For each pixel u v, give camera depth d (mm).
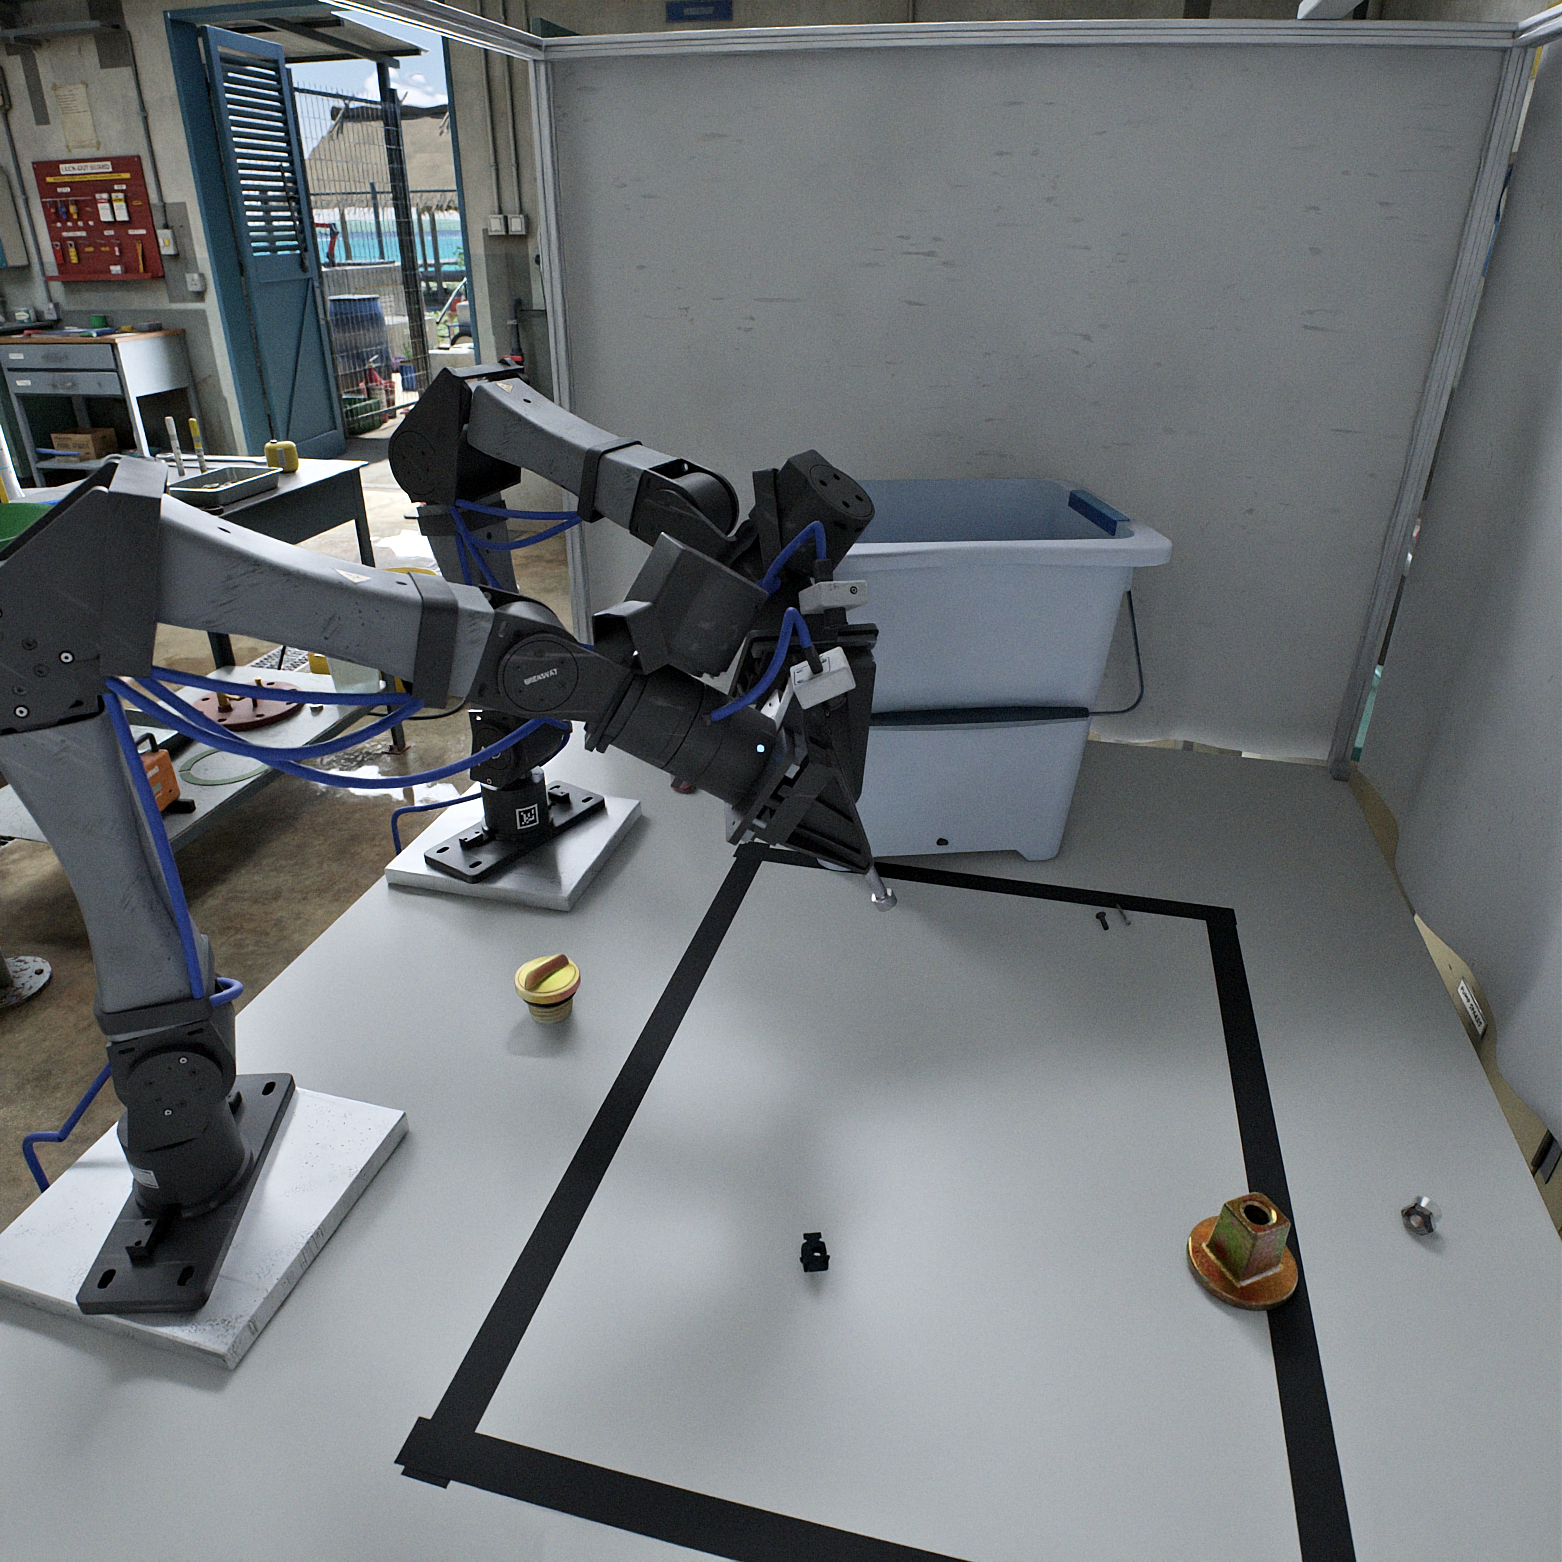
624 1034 842
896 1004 876
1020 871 1057
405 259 7958
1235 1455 547
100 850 534
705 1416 568
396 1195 699
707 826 1133
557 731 1025
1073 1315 623
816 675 652
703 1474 541
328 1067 805
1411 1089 787
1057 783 1023
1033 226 1100
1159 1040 837
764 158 1133
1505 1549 501
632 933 962
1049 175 1072
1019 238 1110
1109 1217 686
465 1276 645
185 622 508
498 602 623
